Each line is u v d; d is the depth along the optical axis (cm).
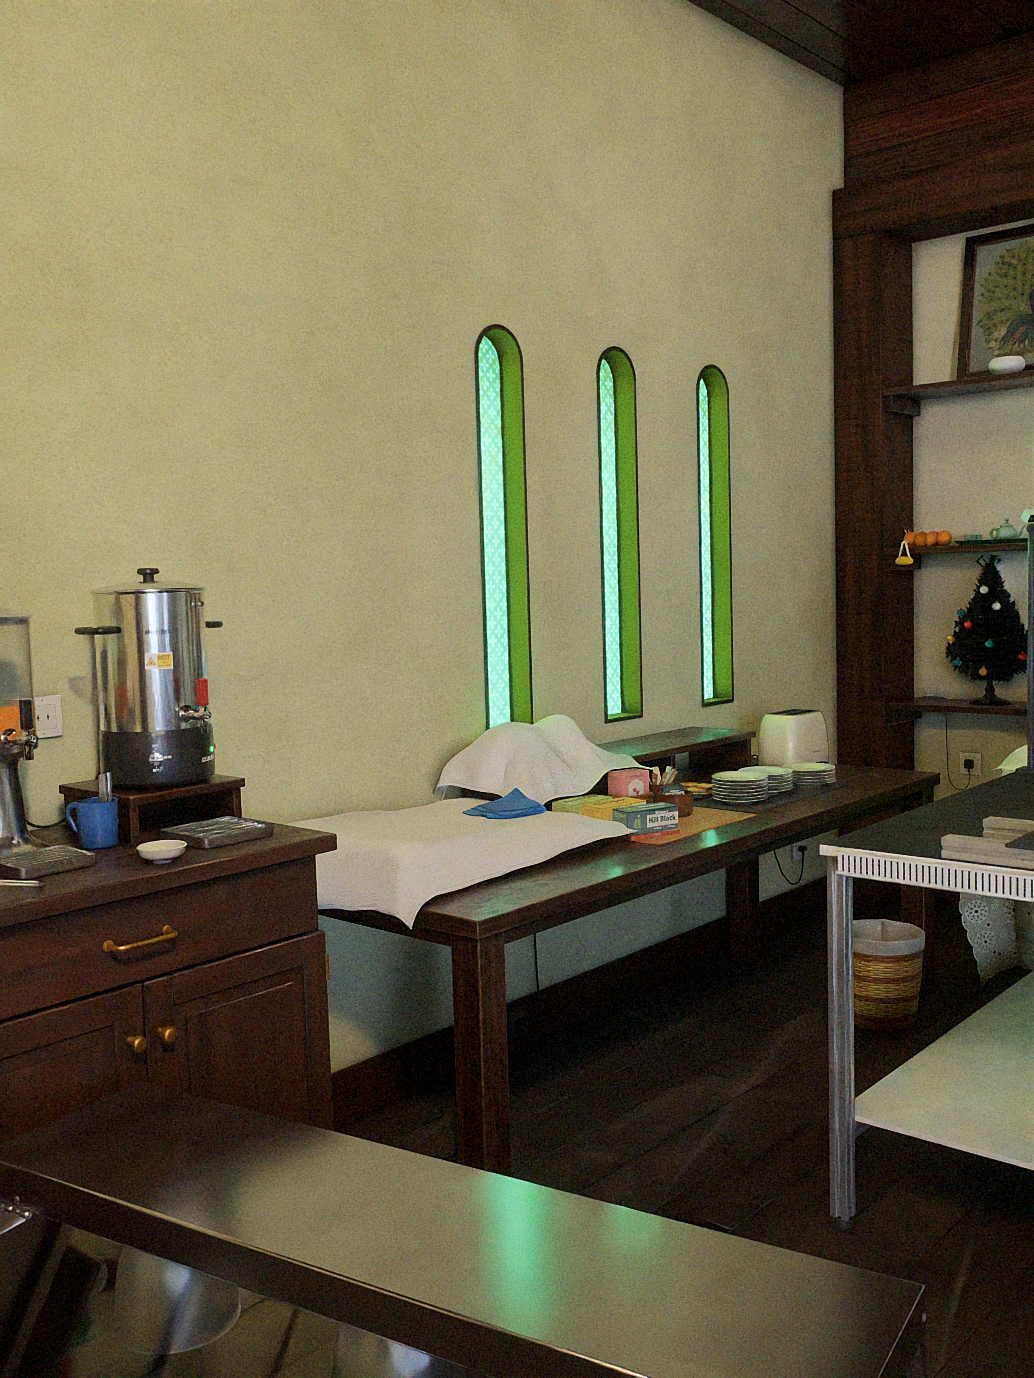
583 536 382.7
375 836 274.4
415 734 333.3
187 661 242.4
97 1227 162.5
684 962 427.8
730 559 442.7
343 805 315.7
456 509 342.0
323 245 305.4
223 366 285.3
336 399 309.9
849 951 257.1
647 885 286.9
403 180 323.9
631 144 394.1
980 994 399.9
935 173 461.1
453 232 337.8
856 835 263.1
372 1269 142.4
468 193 341.5
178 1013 218.2
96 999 205.9
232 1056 226.4
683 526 421.7
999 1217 263.7
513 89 353.4
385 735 325.4
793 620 477.5
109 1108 188.6
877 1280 137.2
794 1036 368.8
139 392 269.8
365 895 261.6
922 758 511.5
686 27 413.9
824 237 485.7
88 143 259.3
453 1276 140.5
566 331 373.7
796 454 475.2
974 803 294.2
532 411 363.7
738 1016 386.6
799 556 479.3
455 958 248.1
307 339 302.7
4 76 245.9
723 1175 285.4
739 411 445.0
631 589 404.9
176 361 276.3
